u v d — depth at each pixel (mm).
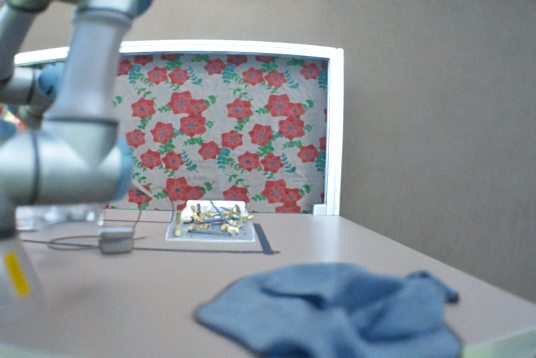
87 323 263
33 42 1002
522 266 1358
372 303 287
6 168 242
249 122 1077
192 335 269
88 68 303
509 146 1290
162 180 1058
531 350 267
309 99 1093
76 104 302
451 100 1233
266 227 840
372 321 260
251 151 1085
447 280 425
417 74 1206
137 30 1061
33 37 999
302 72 1083
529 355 267
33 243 518
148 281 400
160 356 227
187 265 484
